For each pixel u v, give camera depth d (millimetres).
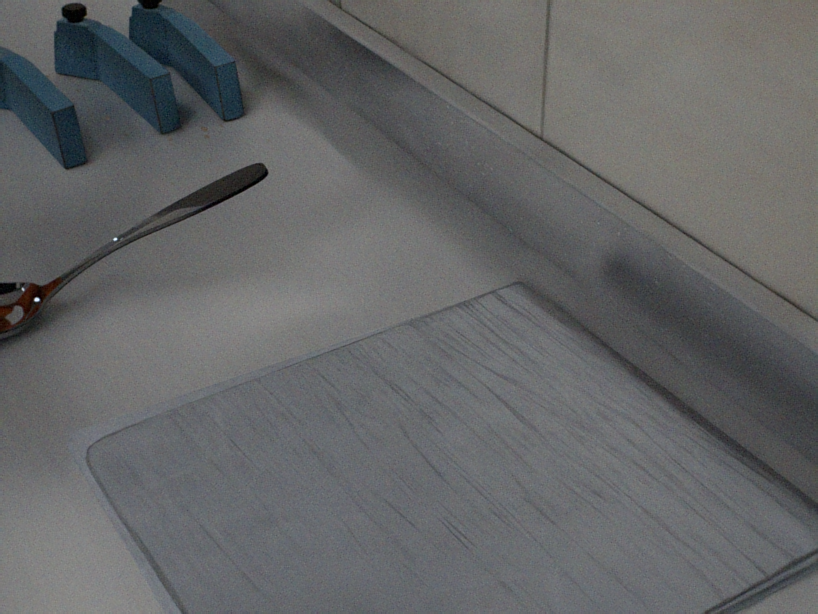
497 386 630
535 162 721
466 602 512
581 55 691
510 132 747
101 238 770
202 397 626
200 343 678
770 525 547
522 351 655
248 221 785
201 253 754
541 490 568
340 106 920
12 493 581
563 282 723
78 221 787
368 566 530
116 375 655
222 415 614
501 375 638
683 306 640
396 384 633
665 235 648
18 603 525
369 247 757
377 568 529
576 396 623
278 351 671
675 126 640
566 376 636
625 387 629
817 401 574
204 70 908
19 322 689
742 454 598
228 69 891
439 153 816
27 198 812
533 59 733
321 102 926
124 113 915
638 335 679
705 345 634
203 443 597
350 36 879
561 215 714
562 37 702
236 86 898
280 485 572
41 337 684
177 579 525
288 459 587
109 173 839
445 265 740
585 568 527
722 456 585
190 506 561
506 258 745
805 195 575
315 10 917
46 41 1031
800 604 519
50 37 1038
